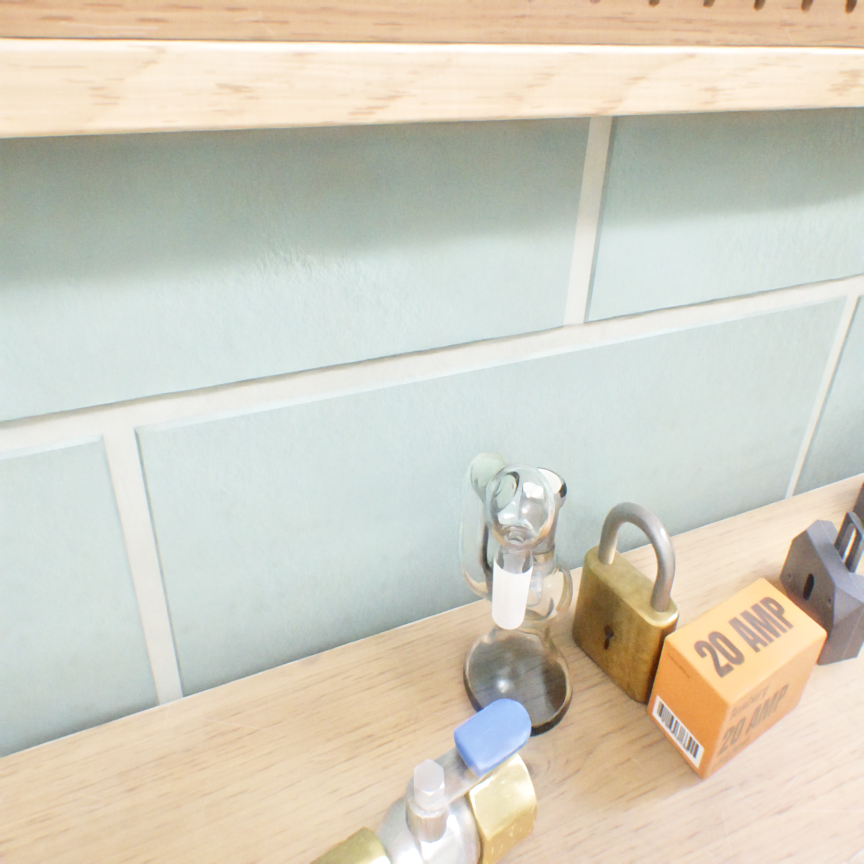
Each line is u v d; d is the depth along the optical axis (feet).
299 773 0.910
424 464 1.012
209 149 0.713
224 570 0.945
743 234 1.083
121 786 0.884
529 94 0.735
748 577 1.245
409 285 0.876
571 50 0.735
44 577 0.842
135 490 0.849
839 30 0.884
